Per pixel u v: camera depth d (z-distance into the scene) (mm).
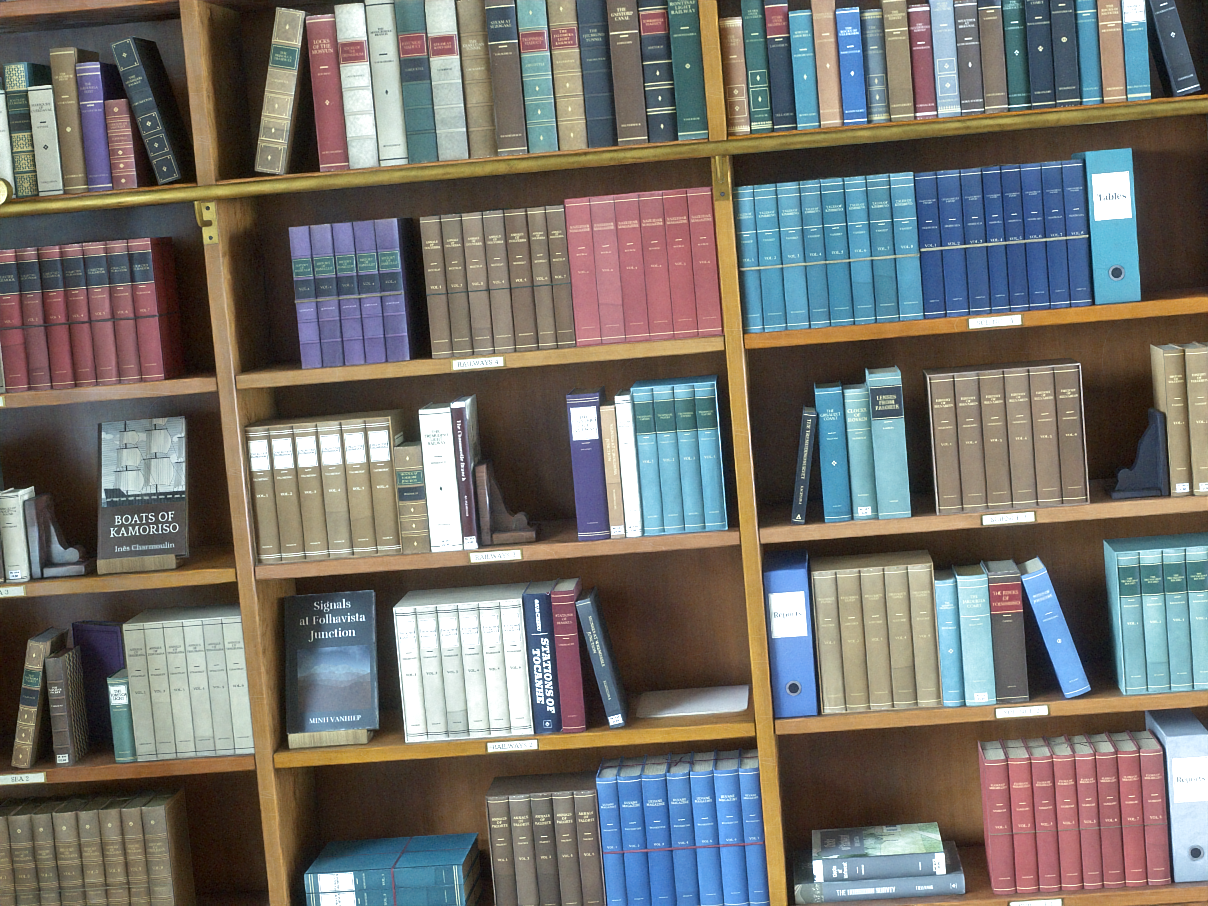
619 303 4113
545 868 4229
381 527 4183
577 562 4481
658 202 4090
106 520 4300
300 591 4526
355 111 4106
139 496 4305
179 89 4443
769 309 4090
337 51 4107
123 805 4301
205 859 4594
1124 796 4133
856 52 4032
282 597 4401
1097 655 4428
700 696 4389
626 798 4206
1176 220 4335
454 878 4243
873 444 4106
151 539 4283
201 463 4514
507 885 4238
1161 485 4098
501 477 4475
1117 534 4402
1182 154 4322
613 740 4177
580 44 4084
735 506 4442
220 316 4145
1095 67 4015
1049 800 4142
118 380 4195
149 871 4284
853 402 4107
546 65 4081
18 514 4235
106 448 4334
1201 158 4321
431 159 4111
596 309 4117
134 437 4334
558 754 4522
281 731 4310
